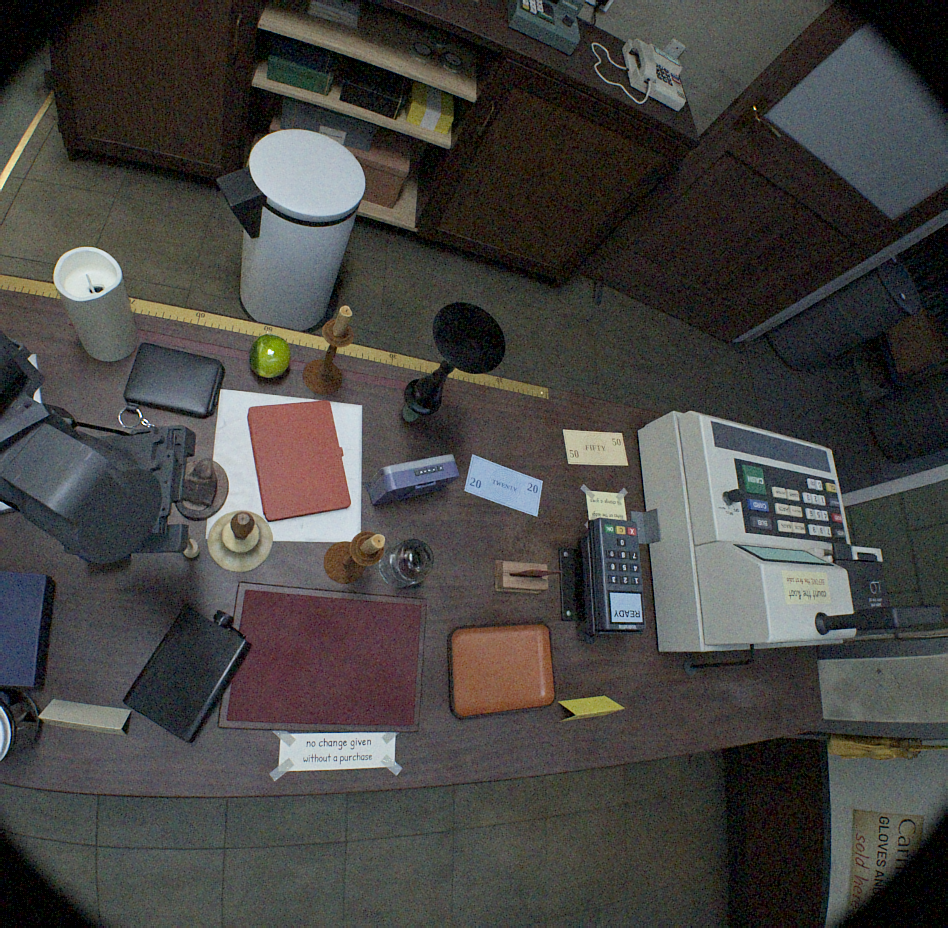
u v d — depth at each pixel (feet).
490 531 2.719
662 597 2.928
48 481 0.765
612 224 6.418
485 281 7.277
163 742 1.867
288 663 2.108
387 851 4.633
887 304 7.886
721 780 6.368
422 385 2.361
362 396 2.657
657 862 5.666
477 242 6.787
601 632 2.494
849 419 10.321
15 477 0.766
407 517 2.557
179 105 4.808
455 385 2.909
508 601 2.640
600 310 8.063
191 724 1.832
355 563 2.346
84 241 5.177
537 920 4.937
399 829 4.740
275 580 2.226
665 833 5.823
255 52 4.464
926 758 4.235
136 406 2.166
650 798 5.895
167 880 3.845
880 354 12.012
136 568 2.017
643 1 4.892
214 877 4.003
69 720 1.648
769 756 5.879
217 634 1.992
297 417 2.431
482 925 4.722
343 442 2.539
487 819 5.093
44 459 0.784
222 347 2.436
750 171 6.031
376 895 4.463
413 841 4.753
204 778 1.885
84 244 5.168
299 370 2.562
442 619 2.473
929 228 6.415
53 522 0.813
